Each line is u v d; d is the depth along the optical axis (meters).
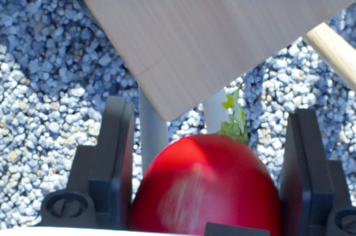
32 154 1.188
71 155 1.185
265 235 0.131
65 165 1.191
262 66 1.133
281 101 1.168
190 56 0.330
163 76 0.334
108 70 1.118
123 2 0.316
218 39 0.327
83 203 0.167
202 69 0.334
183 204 0.189
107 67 1.114
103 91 1.140
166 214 0.191
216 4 0.320
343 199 0.180
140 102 0.700
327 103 1.192
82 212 0.165
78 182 0.181
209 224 0.133
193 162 0.194
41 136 1.167
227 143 0.200
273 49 0.331
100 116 1.160
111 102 0.197
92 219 0.160
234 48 0.330
